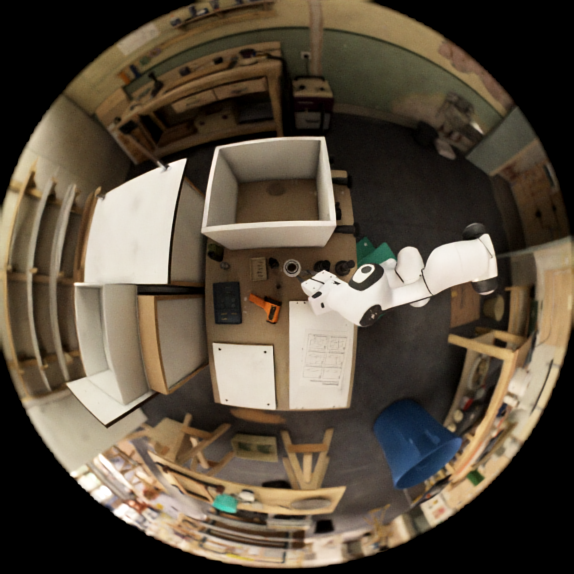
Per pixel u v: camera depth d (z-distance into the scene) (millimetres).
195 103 833
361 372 1306
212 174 592
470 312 1223
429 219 1331
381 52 462
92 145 844
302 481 678
